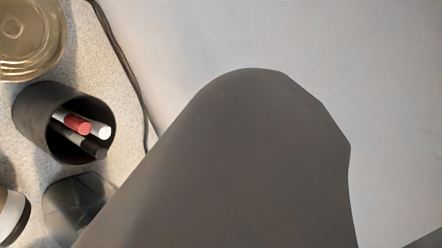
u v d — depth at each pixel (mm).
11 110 418
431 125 244
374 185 320
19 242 466
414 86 235
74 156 411
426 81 227
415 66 226
